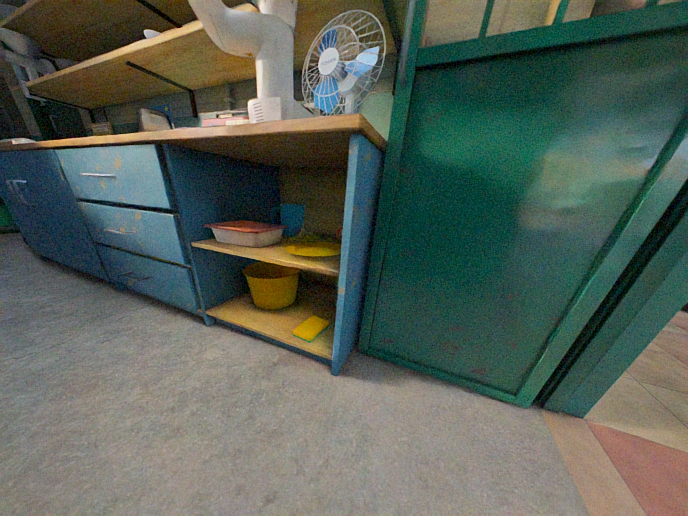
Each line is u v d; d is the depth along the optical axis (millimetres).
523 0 538
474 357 577
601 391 508
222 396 549
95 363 625
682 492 413
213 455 427
